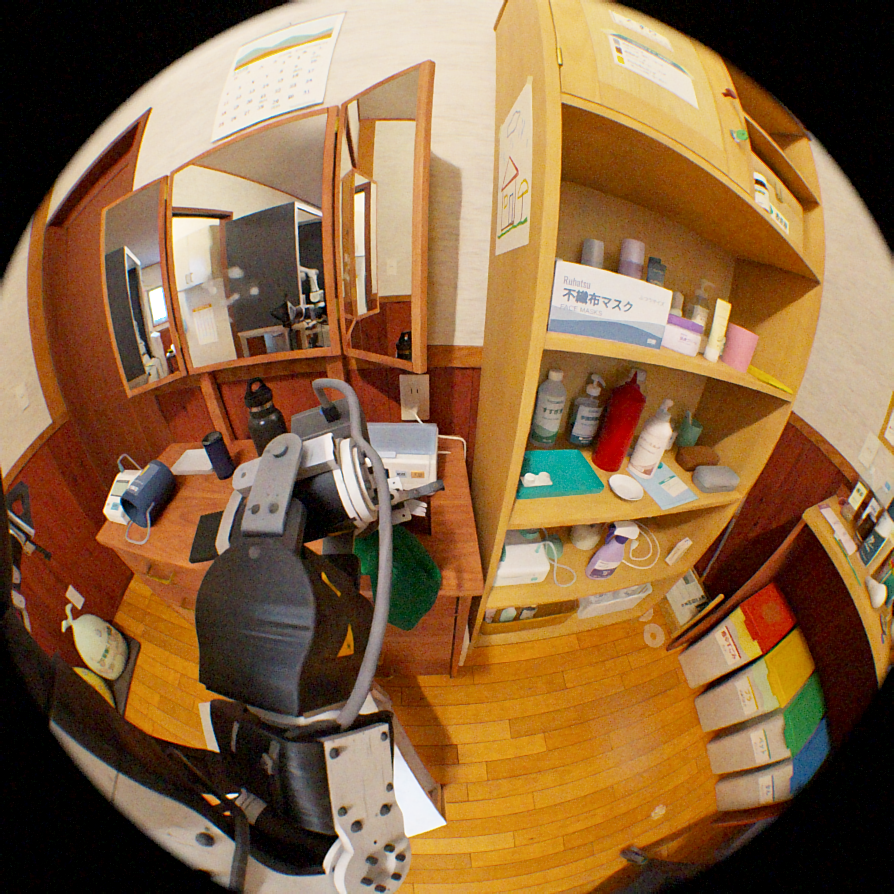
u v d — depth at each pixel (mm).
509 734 693
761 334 432
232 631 81
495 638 918
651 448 565
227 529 126
